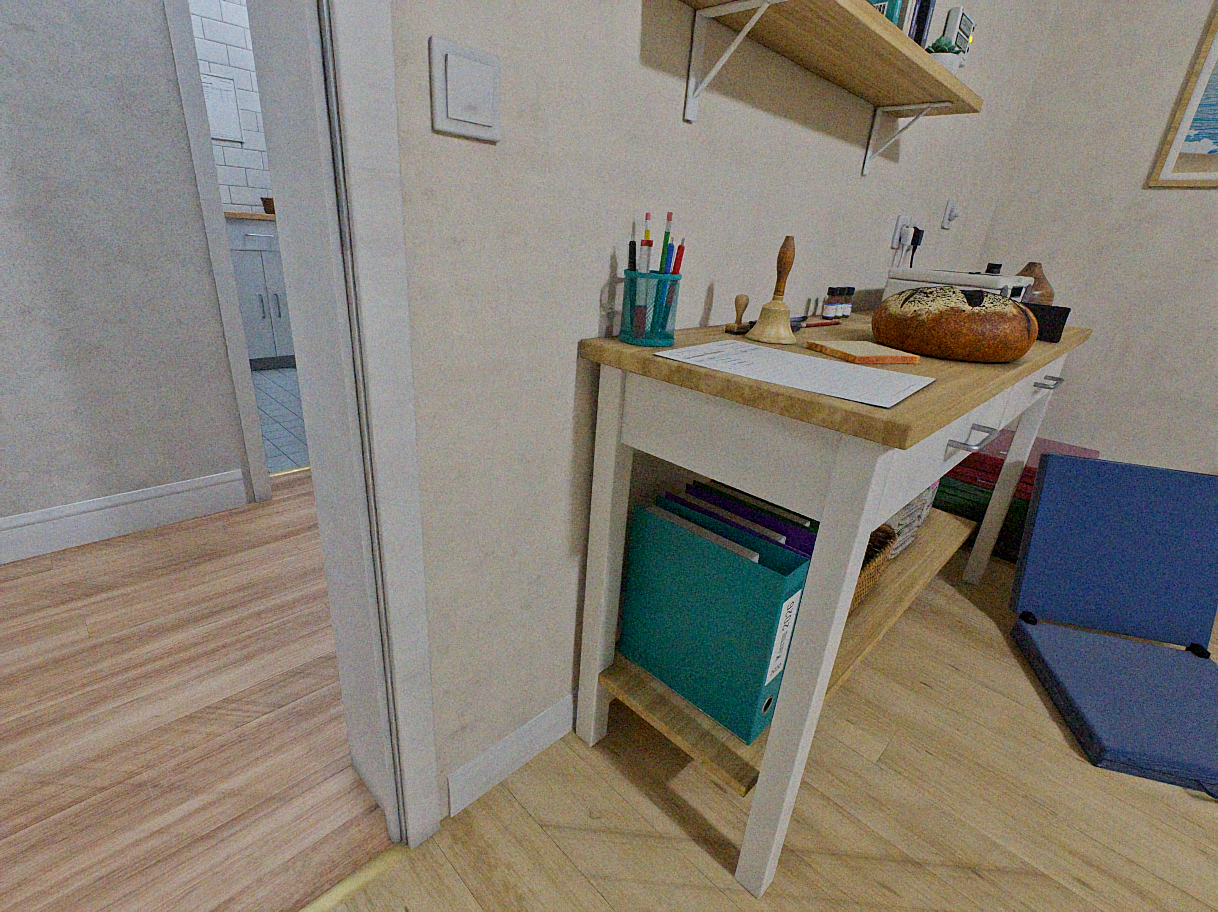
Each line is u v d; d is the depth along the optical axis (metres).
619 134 0.759
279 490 1.997
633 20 0.718
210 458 1.773
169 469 1.704
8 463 1.451
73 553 1.564
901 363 0.813
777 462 0.682
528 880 0.866
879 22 0.808
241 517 1.807
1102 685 1.282
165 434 1.670
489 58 0.595
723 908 0.849
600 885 0.867
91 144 1.379
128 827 0.897
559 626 1.008
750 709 0.883
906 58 0.908
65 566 1.508
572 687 1.100
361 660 0.842
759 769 0.866
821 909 0.857
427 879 0.857
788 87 0.989
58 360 1.457
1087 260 1.970
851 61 0.943
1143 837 1.004
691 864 0.905
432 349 0.663
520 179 0.675
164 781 0.972
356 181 0.537
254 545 1.664
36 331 1.412
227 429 1.781
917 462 0.706
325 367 0.678
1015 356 0.856
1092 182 1.917
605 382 0.843
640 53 0.741
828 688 1.036
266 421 2.626
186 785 0.968
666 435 0.795
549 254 0.739
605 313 0.845
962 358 0.857
